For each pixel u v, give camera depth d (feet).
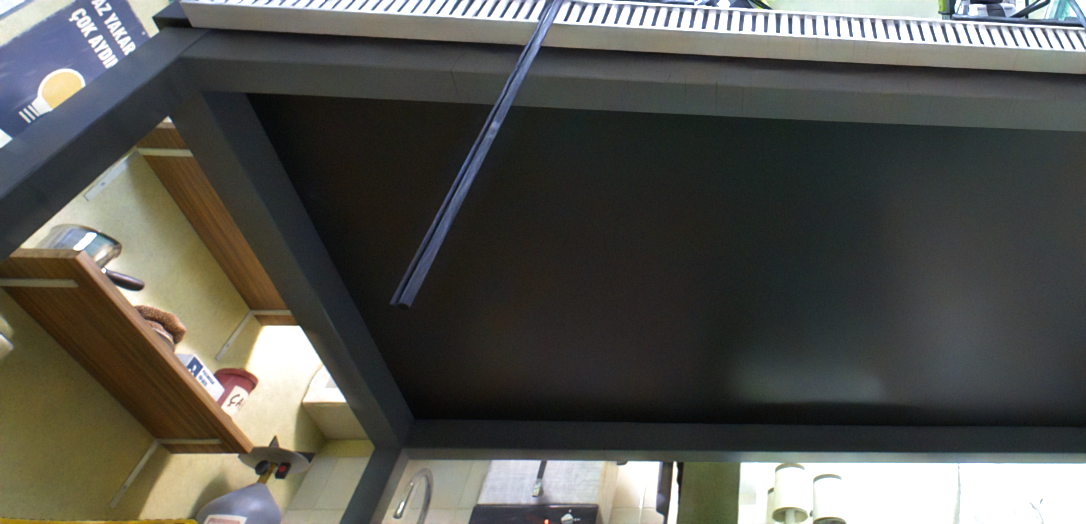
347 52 2.110
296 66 2.063
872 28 2.274
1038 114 2.267
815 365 3.431
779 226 2.787
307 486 7.212
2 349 2.546
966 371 3.513
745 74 2.201
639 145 2.498
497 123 1.598
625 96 2.168
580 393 3.532
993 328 3.283
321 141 2.445
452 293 2.997
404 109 2.368
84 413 4.824
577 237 2.794
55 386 4.611
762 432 3.743
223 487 6.150
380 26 2.107
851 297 3.093
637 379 3.464
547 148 2.495
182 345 5.619
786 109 2.220
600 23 2.156
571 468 6.540
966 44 2.222
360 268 2.877
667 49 2.191
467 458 3.608
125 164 5.020
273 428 6.749
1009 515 6.626
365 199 2.629
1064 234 2.877
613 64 2.182
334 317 2.872
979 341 3.347
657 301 3.070
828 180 2.635
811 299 3.093
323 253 2.773
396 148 2.475
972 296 3.120
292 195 2.566
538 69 2.128
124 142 1.875
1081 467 7.989
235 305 6.164
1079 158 2.609
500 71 2.103
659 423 3.733
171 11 2.151
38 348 4.488
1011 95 2.231
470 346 3.247
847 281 3.021
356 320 3.036
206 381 5.285
